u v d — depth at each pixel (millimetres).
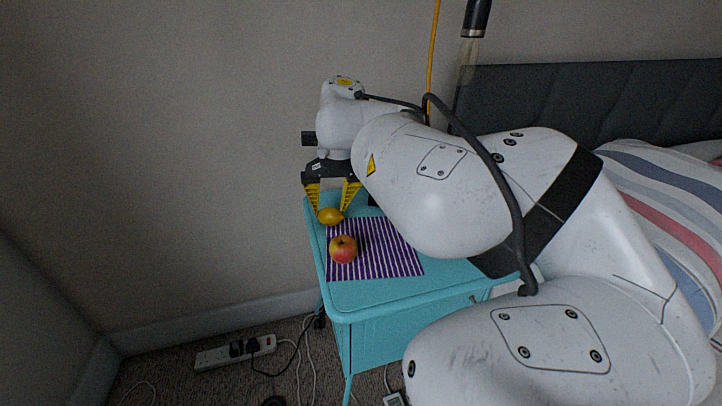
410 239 179
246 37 619
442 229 161
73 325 859
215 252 915
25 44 527
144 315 975
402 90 792
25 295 725
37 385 721
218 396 941
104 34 550
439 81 809
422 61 762
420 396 132
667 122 1091
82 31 539
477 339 140
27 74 550
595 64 837
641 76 914
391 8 670
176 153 711
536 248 158
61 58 552
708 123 1184
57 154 638
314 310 1215
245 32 614
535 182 164
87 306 887
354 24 666
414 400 138
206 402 926
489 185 158
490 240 169
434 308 606
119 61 579
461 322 154
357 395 950
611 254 168
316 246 616
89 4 522
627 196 593
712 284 468
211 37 601
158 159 707
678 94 1017
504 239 173
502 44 802
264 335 1122
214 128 704
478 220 159
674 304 149
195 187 774
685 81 989
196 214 820
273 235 944
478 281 542
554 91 850
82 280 832
